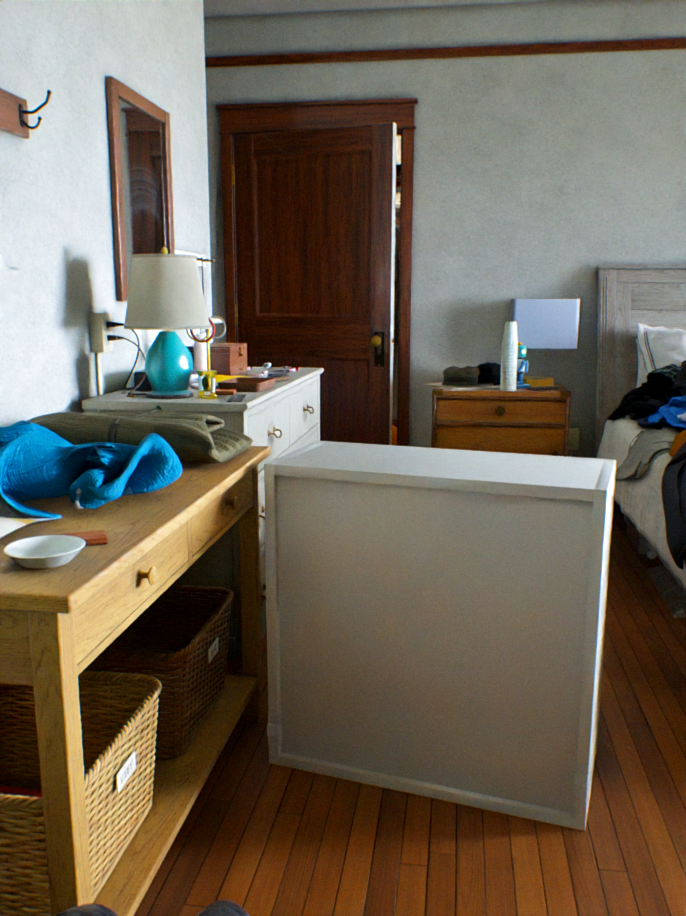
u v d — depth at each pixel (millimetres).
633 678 2526
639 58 4101
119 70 2560
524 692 1806
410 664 1891
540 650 1776
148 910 1561
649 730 2220
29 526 1384
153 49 2830
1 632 1120
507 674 1813
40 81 2091
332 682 1973
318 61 4306
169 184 2953
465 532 1787
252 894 1604
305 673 1995
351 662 1945
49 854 1164
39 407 2133
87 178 2366
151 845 1531
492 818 1841
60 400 2244
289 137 4332
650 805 1889
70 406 2303
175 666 1756
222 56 4354
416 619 1866
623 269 4253
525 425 4065
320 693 1990
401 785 1938
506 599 1782
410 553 1841
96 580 1132
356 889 1618
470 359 4503
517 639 1790
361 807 1880
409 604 1865
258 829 1801
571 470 1840
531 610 1767
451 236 4392
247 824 1820
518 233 4341
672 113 4128
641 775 2009
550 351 4435
